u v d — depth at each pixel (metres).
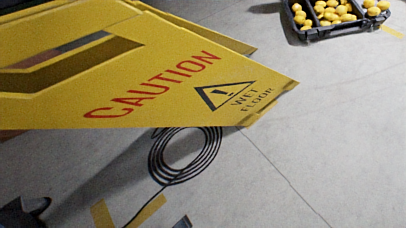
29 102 0.145
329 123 0.539
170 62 0.214
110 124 0.209
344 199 0.428
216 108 0.346
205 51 0.240
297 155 0.485
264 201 0.424
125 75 0.186
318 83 0.625
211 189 0.436
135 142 0.500
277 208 0.416
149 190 0.434
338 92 0.604
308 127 0.531
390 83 0.628
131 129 0.521
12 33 0.118
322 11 0.741
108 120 0.204
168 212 0.409
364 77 0.642
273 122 0.539
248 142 0.503
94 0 0.135
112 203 0.418
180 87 0.249
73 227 0.392
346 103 0.580
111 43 0.195
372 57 0.700
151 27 0.175
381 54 0.710
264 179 0.450
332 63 0.679
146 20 0.168
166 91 0.236
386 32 0.789
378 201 0.426
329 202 0.424
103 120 0.200
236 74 0.324
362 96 0.596
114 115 0.205
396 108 0.571
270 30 0.788
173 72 0.225
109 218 0.401
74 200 0.420
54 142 0.497
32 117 0.153
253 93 0.419
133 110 0.219
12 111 0.142
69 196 0.425
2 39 0.116
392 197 0.431
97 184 0.440
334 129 0.528
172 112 0.269
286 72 0.651
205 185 0.441
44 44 0.131
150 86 0.215
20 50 0.125
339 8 0.732
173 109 0.266
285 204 0.421
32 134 0.509
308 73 0.650
